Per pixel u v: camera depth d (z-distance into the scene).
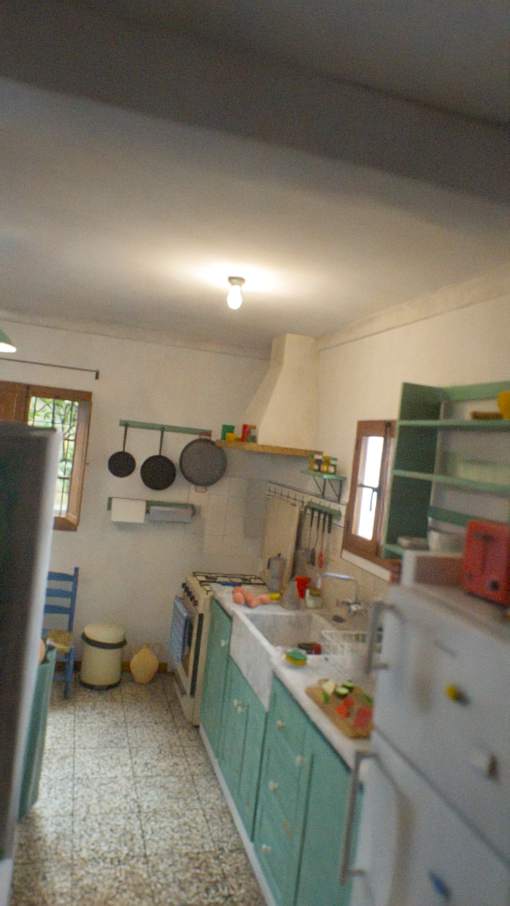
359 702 2.147
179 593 4.671
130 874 2.465
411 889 1.334
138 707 4.005
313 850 1.994
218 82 1.162
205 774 3.290
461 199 1.366
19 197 2.083
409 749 1.406
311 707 2.106
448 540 2.208
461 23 1.020
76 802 2.905
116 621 4.552
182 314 3.783
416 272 2.420
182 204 1.982
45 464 1.250
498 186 1.353
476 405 2.380
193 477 4.625
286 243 2.249
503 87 1.182
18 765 1.398
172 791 3.092
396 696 1.486
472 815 1.174
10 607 1.241
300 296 3.020
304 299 3.070
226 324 3.949
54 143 1.643
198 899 2.371
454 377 2.545
